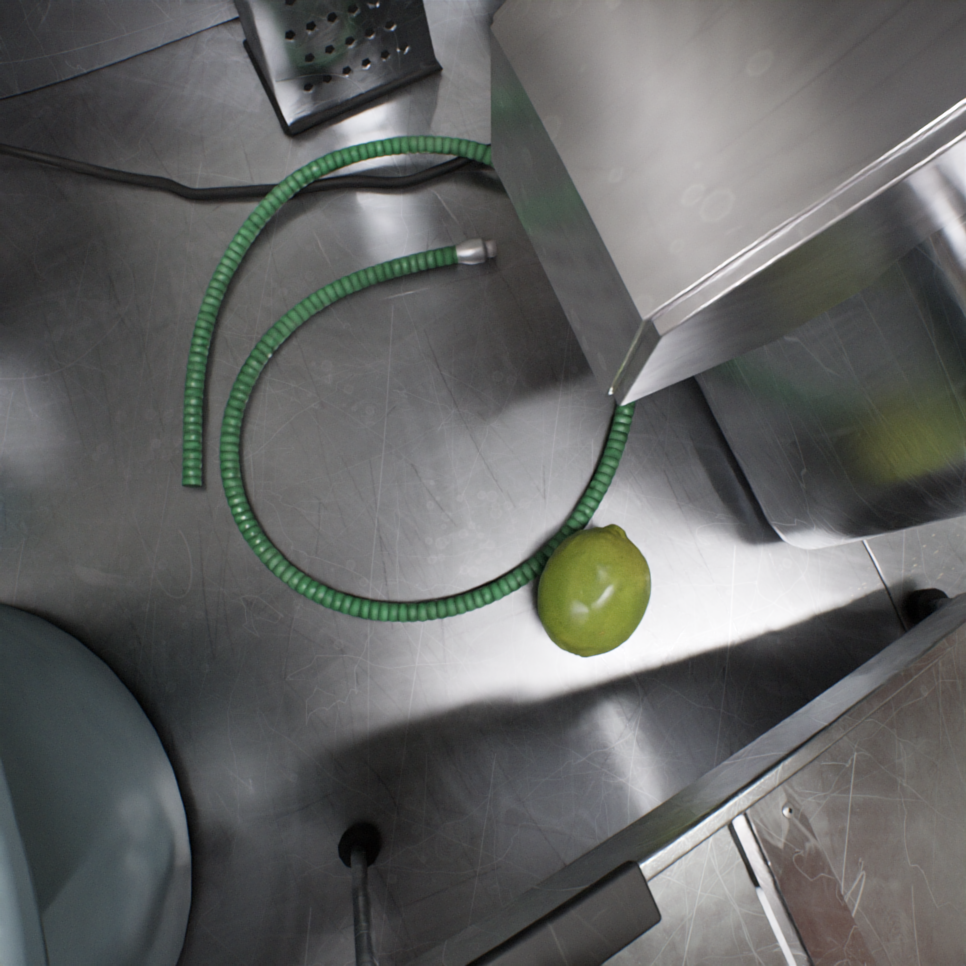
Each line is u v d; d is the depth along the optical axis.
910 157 0.140
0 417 0.418
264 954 0.363
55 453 0.414
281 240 0.437
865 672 0.313
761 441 0.340
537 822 0.375
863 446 0.262
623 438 0.402
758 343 0.236
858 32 0.141
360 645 0.393
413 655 0.391
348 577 0.399
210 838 0.374
